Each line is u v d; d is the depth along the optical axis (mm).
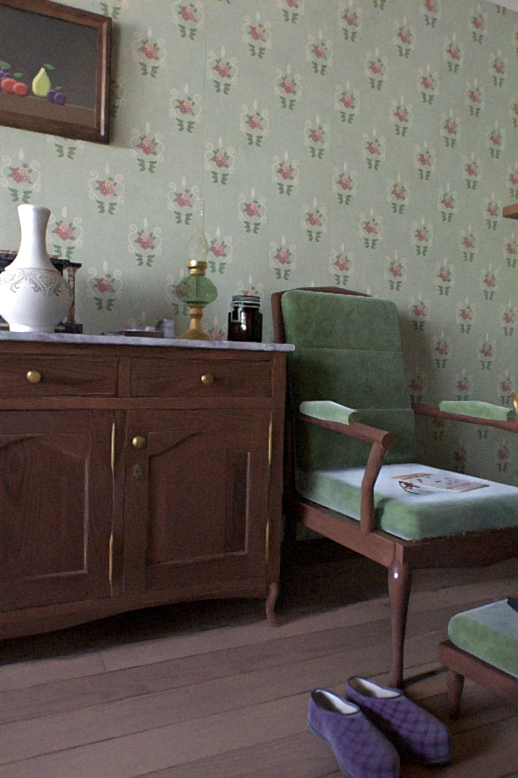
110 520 1547
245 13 2128
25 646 1603
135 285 2005
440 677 1504
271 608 1770
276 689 1426
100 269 1954
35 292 1447
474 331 2658
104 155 1943
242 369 1686
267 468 1734
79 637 1664
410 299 2499
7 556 1445
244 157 2152
